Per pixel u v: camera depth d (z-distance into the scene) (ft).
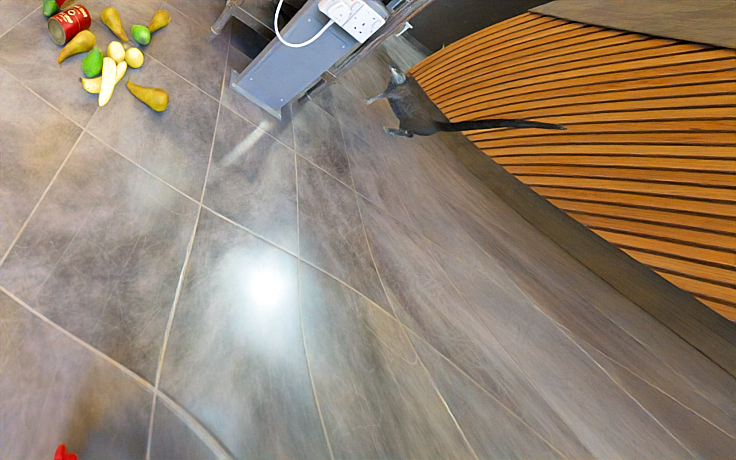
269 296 1.521
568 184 3.424
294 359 1.311
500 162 3.819
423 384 1.518
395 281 1.928
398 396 1.416
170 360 1.135
